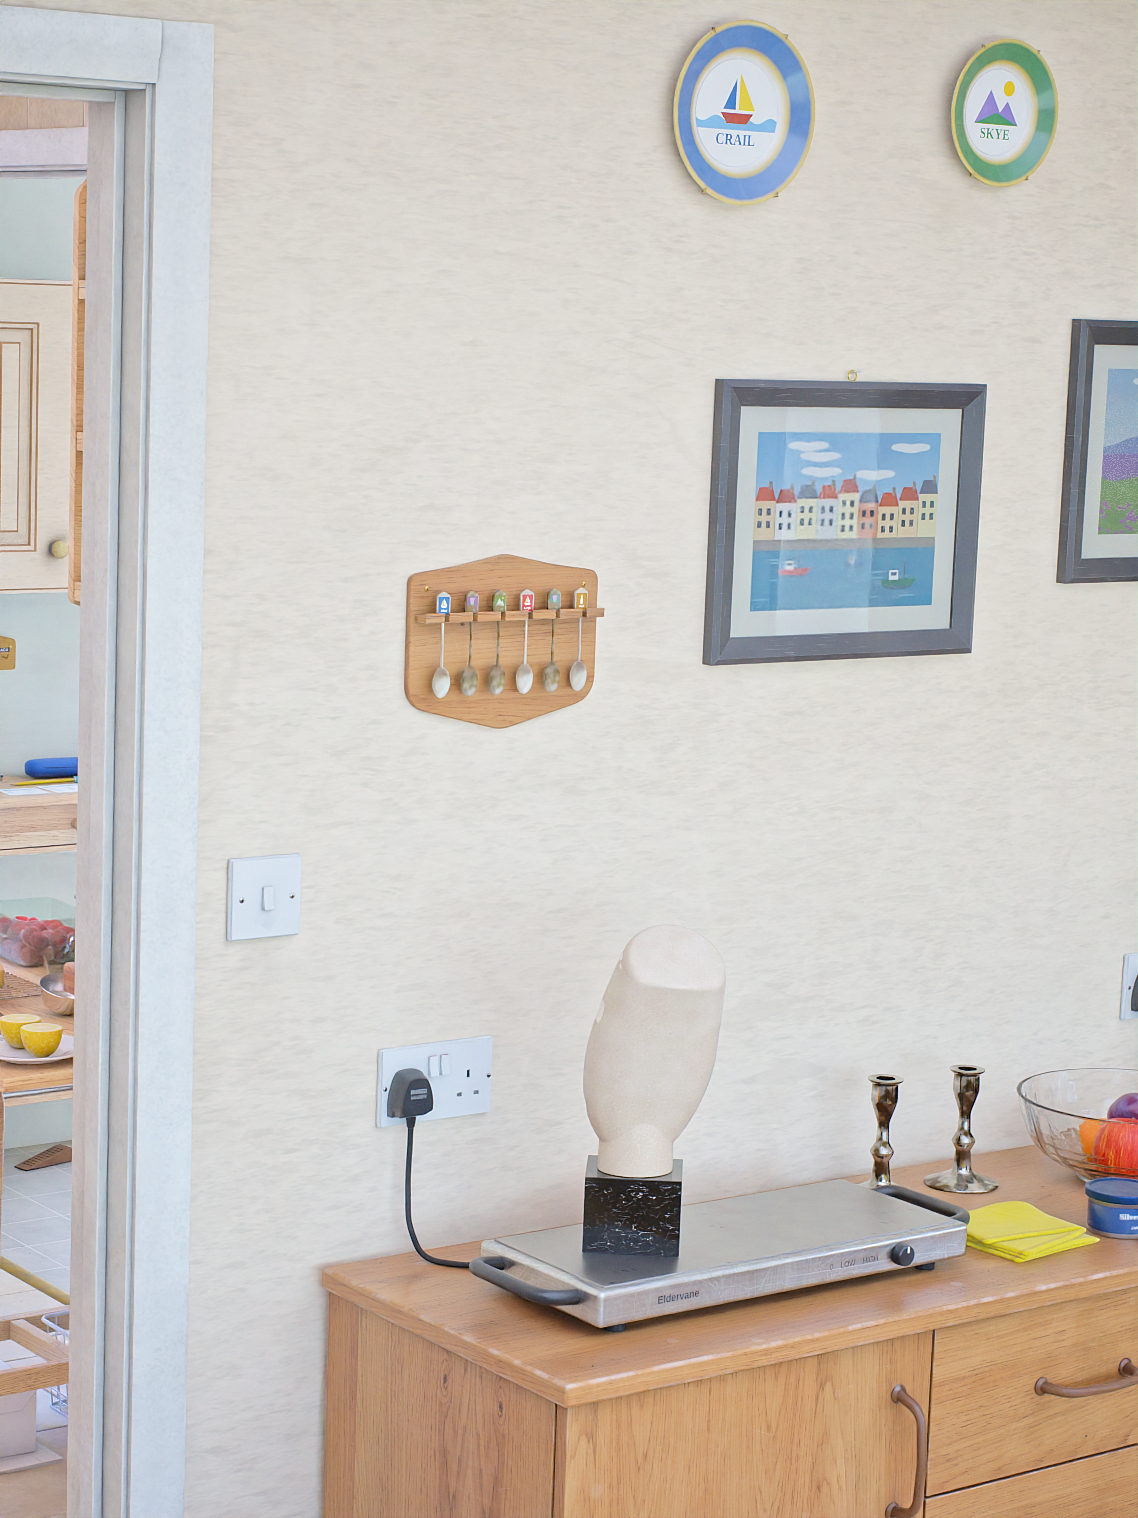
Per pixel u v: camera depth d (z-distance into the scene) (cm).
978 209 382.8
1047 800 402.9
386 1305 334.7
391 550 340.3
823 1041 386.1
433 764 347.1
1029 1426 351.0
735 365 364.3
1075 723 404.0
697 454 362.8
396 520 340.1
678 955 329.8
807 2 363.4
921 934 393.2
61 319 643.4
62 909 688.7
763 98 360.4
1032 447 393.3
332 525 335.5
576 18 345.1
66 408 646.7
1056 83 387.5
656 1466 319.9
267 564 331.5
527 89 342.6
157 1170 332.1
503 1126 359.3
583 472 353.7
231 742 331.8
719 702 369.5
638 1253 335.1
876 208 373.4
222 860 333.1
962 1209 358.4
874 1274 349.2
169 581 323.6
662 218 355.4
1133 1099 390.6
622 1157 334.4
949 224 380.4
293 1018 340.9
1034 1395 350.8
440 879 349.7
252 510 329.6
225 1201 338.9
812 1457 332.4
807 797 379.3
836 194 369.6
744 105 359.0
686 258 358.1
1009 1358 347.7
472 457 344.8
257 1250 342.1
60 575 650.9
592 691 358.5
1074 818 406.2
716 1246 339.3
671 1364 317.6
